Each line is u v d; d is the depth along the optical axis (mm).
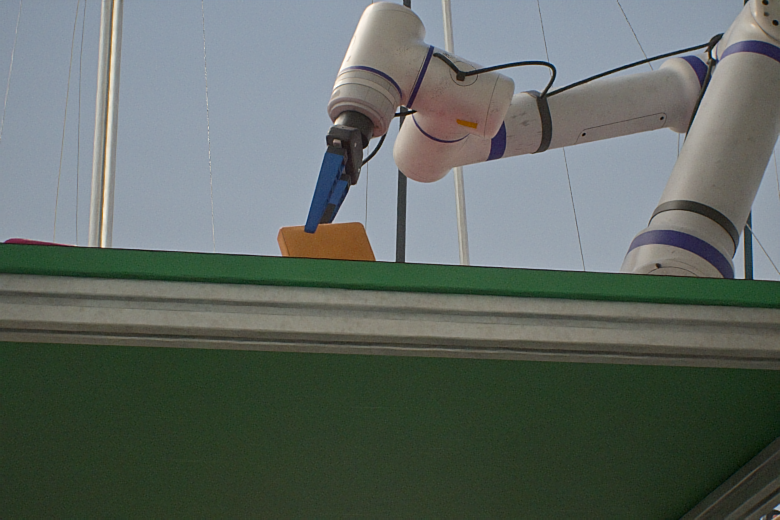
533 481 1952
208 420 1702
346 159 2098
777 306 1489
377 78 2148
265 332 1376
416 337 1401
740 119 2254
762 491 1877
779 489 1890
